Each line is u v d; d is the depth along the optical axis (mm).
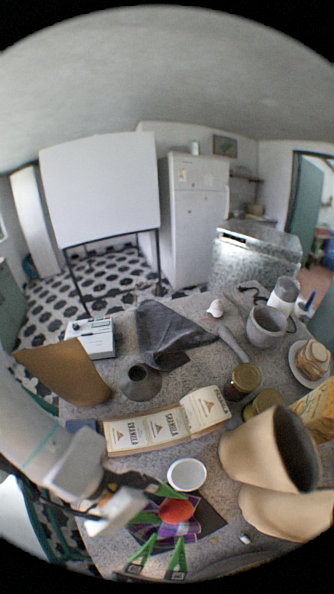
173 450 260
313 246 2277
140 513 96
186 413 270
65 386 269
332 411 111
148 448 259
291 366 360
